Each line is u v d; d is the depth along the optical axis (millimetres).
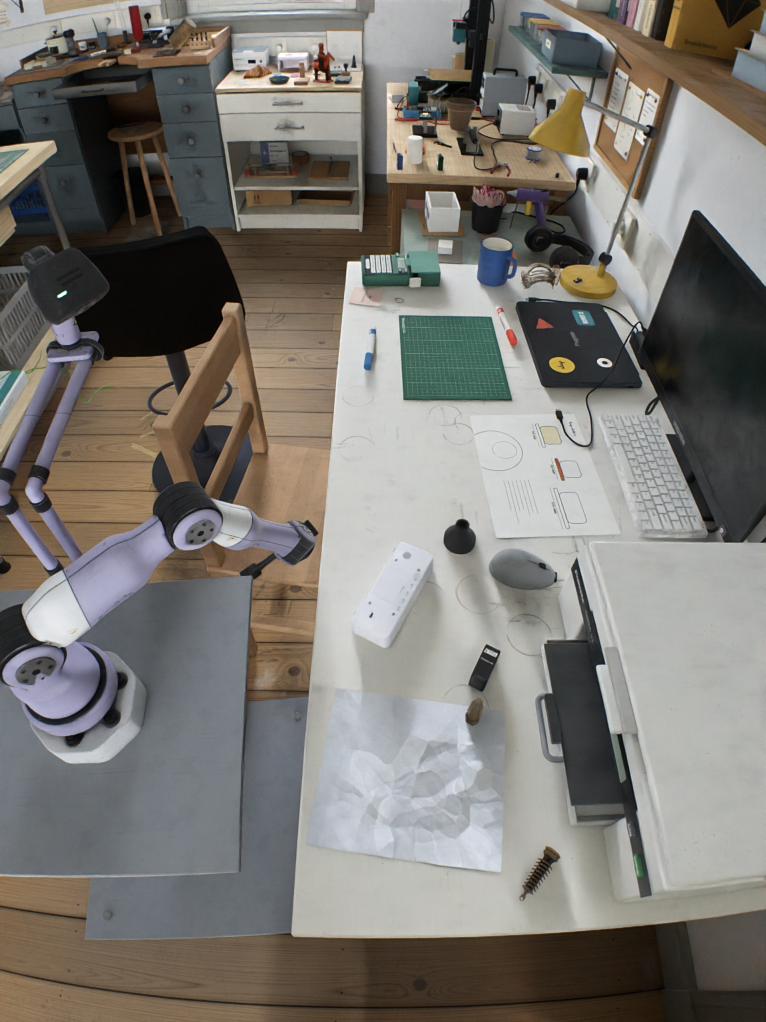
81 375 739
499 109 2004
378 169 3454
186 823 678
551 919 582
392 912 585
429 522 927
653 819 523
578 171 1626
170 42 2519
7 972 1044
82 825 668
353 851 624
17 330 1942
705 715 577
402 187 1774
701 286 841
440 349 1227
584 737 657
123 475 1969
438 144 1909
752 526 734
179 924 1135
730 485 777
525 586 844
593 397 1142
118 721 709
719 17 737
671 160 1183
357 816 648
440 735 711
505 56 2786
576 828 643
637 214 1338
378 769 683
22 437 684
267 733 1412
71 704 643
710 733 564
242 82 2638
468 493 969
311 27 2819
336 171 3122
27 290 1987
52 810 676
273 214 3112
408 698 740
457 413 1100
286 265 2929
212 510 626
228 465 1197
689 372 886
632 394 1153
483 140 1977
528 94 2191
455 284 1410
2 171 1583
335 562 873
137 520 1845
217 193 3008
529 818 650
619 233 1401
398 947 1137
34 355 2040
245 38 2832
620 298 1397
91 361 760
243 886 1192
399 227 1878
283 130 2747
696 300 858
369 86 3078
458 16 2791
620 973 1100
